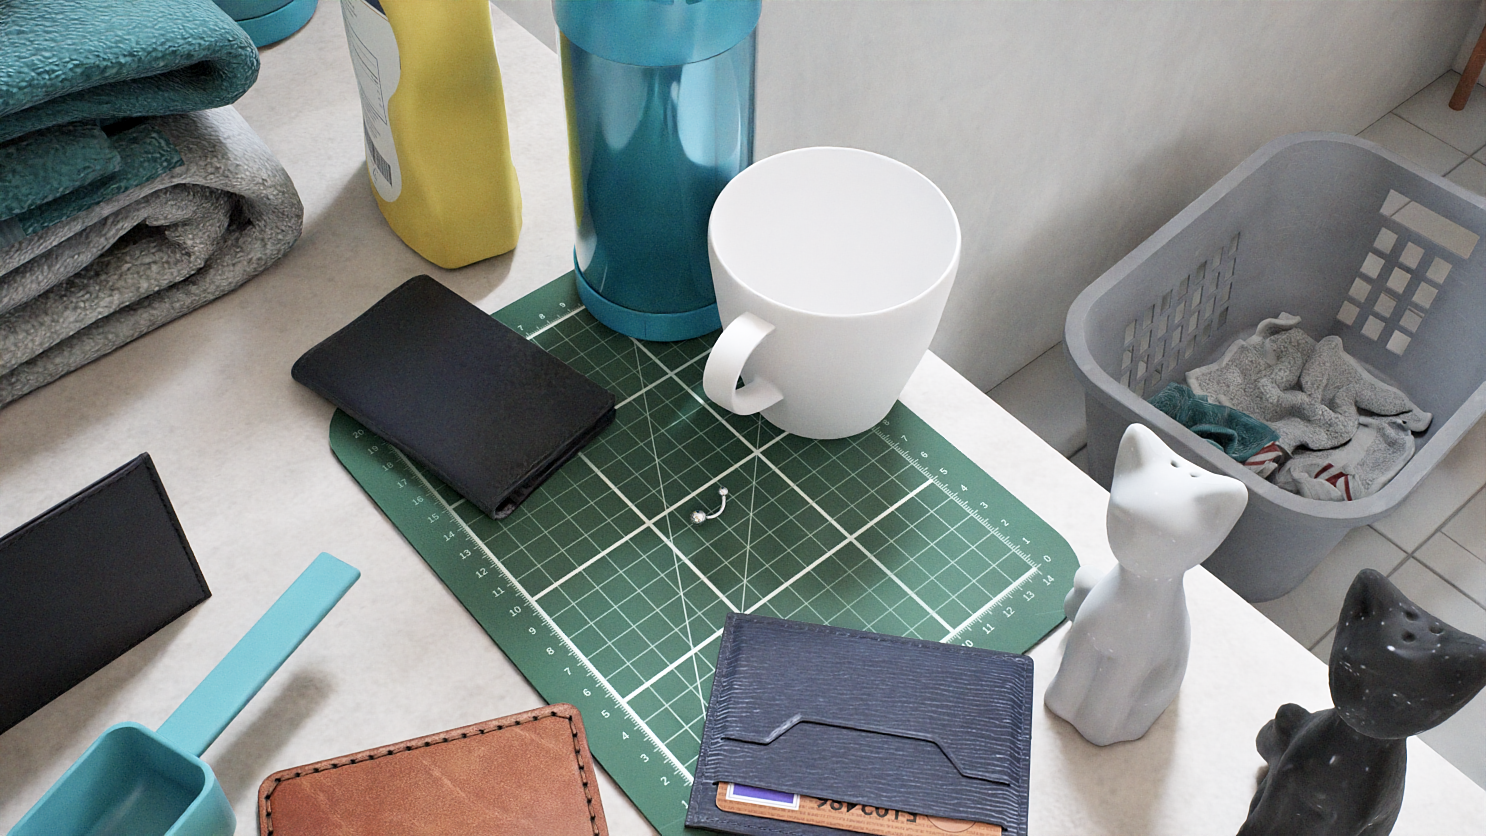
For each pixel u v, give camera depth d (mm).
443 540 513
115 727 431
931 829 442
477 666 483
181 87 527
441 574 504
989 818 444
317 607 460
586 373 565
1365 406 1735
